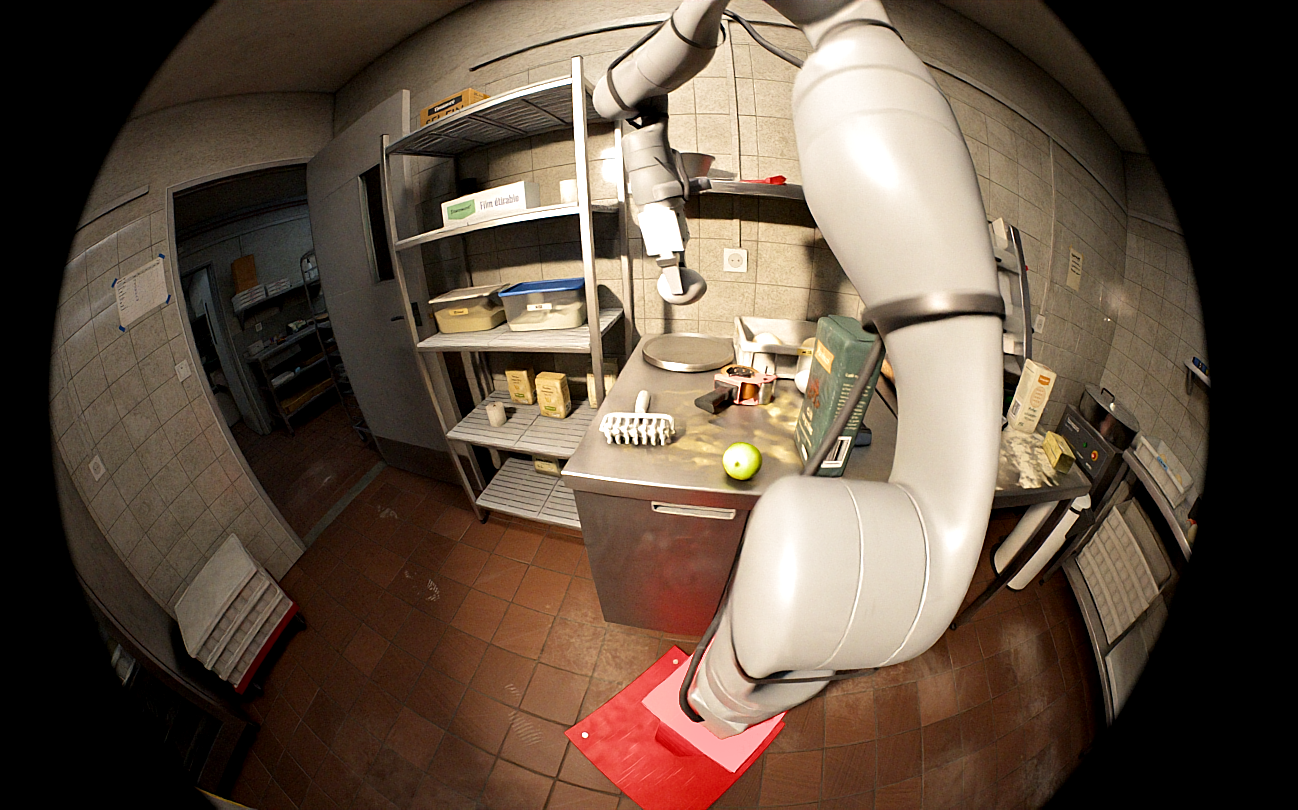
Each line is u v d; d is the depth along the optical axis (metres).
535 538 1.466
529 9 0.632
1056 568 0.546
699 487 0.552
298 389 2.708
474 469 1.653
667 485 0.562
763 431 0.681
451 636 0.992
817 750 0.548
